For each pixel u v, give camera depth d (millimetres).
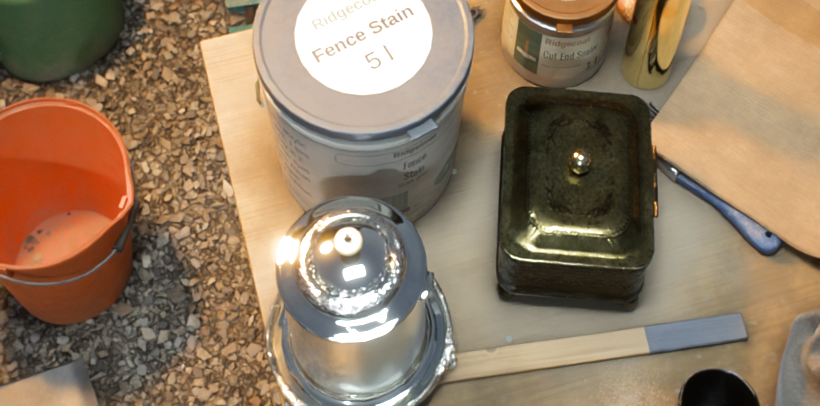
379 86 1215
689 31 1503
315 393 1251
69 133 2155
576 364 1289
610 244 1245
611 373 1286
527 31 1403
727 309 1323
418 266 1173
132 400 2125
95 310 2178
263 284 1333
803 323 1295
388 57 1232
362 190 1279
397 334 1169
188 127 2398
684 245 1360
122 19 2501
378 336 1140
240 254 2272
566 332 1308
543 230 1248
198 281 2244
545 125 1307
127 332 2193
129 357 2169
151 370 2155
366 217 1182
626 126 1309
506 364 1284
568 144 1296
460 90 1234
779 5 1513
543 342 1296
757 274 1343
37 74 2426
